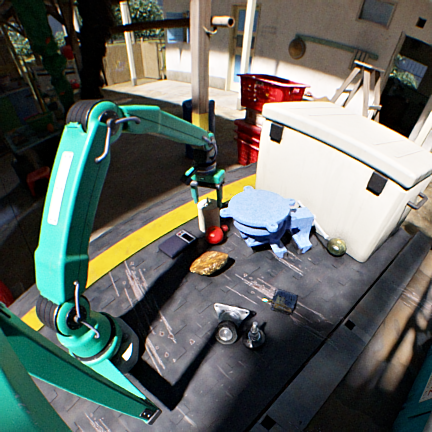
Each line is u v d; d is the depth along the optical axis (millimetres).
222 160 2267
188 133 394
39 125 1302
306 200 794
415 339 771
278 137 641
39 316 299
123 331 519
